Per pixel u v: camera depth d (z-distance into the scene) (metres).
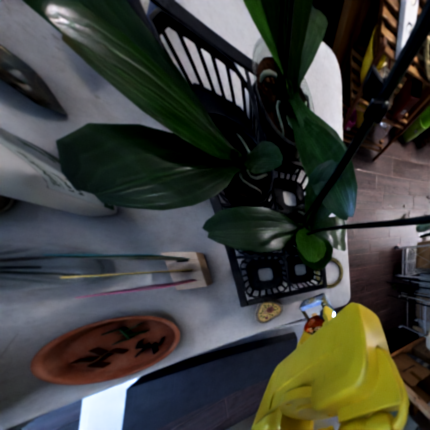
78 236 0.282
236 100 0.344
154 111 0.169
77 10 0.151
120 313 0.308
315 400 0.113
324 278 0.431
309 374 0.141
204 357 0.826
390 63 0.949
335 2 1.110
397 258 1.808
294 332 1.090
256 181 0.284
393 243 1.730
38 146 0.267
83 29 0.151
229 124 0.257
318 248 0.251
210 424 1.075
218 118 0.250
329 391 0.105
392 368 0.091
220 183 0.224
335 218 0.354
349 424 0.096
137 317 0.303
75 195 0.243
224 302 0.372
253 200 0.292
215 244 0.348
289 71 0.268
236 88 0.343
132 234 0.300
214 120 0.249
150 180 0.186
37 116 0.267
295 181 0.406
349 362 0.102
